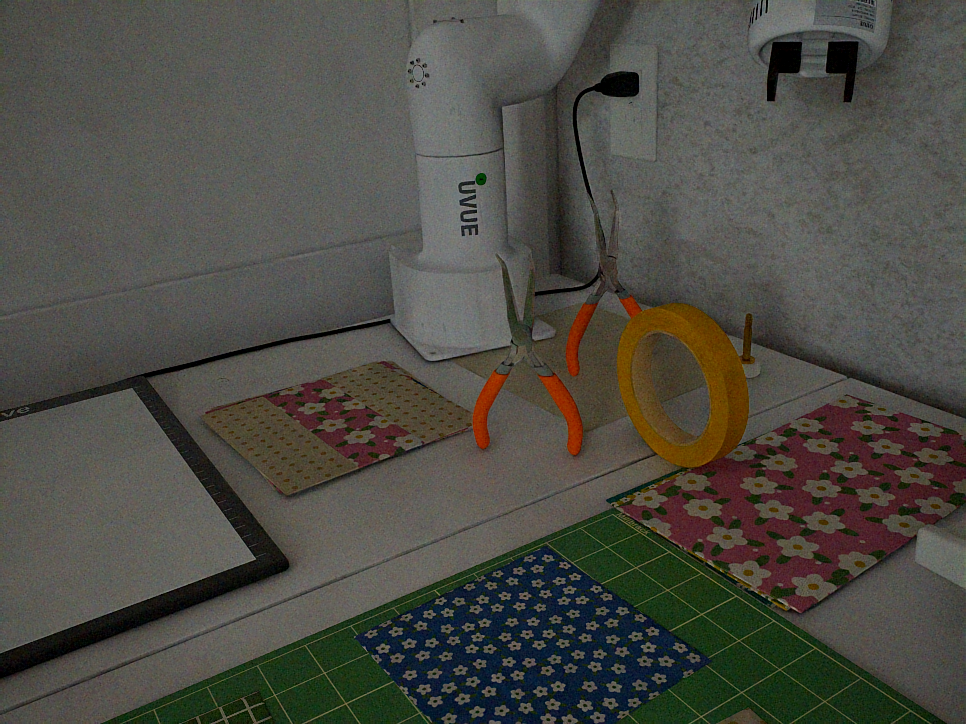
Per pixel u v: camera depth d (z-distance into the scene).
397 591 0.506
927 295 0.714
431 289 0.815
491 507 0.582
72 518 0.586
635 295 1.019
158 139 0.938
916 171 0.696
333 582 0.521
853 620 0.461
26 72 0.858
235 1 0.939
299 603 0.501
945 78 0.659
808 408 0.686
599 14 0.954
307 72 1.001
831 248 0.779
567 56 0.832
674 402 0.710
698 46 0.850
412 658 0.450
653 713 0.407
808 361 0.832
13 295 0.908
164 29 0.911
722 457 0.615
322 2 0.988
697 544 0.523
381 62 1.044
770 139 0.806
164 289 0.975
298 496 0.610
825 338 0.809
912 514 0.538
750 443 0.631
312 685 0.437
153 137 0.935
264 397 0.757
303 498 0.607
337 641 0.466
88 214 0.923
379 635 0.467
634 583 0.496
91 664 0.464
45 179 0.893
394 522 0.572
